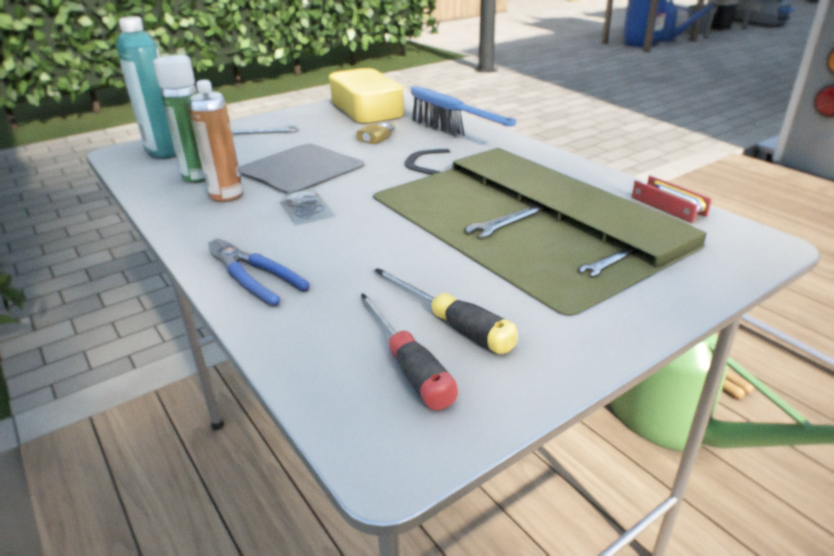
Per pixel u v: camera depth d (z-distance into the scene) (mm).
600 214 811
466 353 605
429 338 626
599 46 4938
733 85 3901
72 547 1216
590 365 585
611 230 773
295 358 604
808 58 2619
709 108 3509
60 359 1718
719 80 4007
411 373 547
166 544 1218
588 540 1205
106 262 2173
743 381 1539
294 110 1299
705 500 1276
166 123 1047
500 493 1304
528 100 3718
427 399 525
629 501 1279
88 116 3654
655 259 721
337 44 4265
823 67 2581
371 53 4905
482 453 497
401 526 446
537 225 822
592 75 4180
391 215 866
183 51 3686
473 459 492
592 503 1282
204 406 1547
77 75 3387
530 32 5480
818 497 1275
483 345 605
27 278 2093
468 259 758
